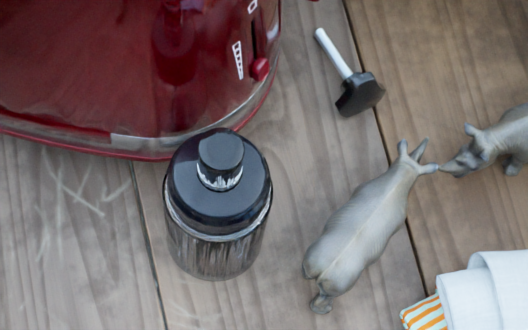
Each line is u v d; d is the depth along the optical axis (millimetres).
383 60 652
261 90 579
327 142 632
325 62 647
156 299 594
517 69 661
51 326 583
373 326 603
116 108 524
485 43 663
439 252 620
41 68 497
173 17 454
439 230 624
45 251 595
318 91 641
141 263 599
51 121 547
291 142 630
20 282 588
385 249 617
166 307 593
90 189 608
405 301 609
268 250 609
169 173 505
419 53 656
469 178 636
